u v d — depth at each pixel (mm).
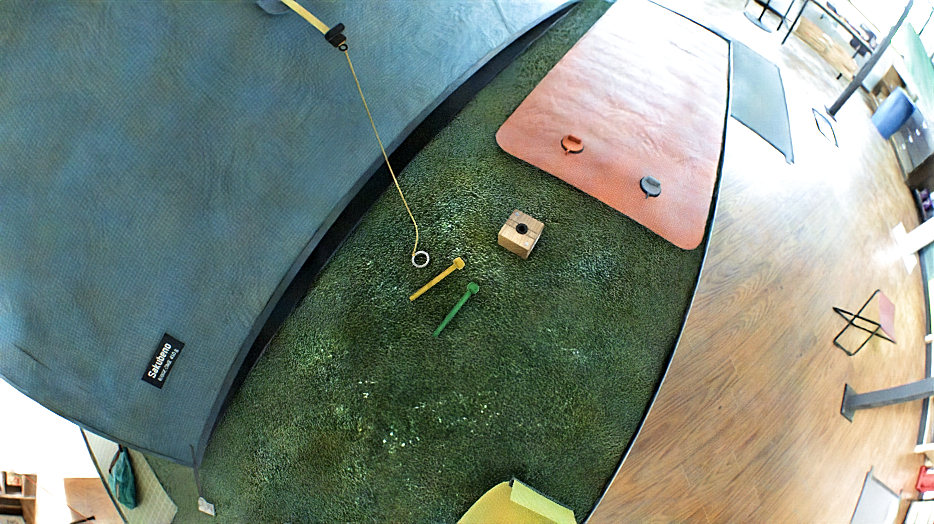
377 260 590
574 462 451
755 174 1195
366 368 514
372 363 521
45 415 407
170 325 370
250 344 479
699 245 585
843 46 1762
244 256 453
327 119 490
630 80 756
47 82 121
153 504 378
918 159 1000
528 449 463
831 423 738
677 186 619
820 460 688
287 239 495
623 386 493
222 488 423
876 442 624
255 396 496
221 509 406
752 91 1456
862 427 685
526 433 471
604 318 537
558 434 470
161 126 291
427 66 599
